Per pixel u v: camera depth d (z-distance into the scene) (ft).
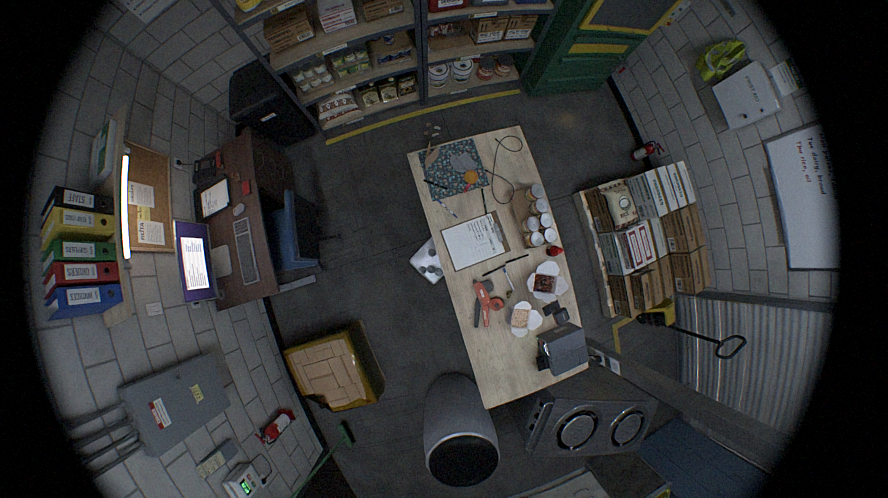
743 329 4.323
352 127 7.603
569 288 4.498
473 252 4.507
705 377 5.832
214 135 6.102
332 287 7.432
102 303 1.762
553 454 4.405
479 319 4.479
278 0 2.756
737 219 4.346
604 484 5.708
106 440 1.375
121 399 1.942
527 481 7.180
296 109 6.009
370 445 7.247
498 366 4.448
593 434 4.412
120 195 2.345
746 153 3.533
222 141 6.502
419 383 7.335
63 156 1.499
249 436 4.409
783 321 2.928
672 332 7.369
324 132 7.317
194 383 3.338
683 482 4.202
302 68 4.876
